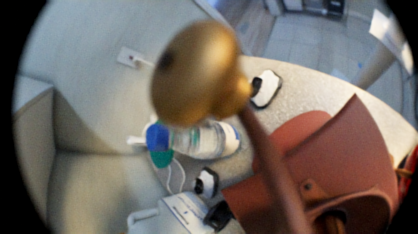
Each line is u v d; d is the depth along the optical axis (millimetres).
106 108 380
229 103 53
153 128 112
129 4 258
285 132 210
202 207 281
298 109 212
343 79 657
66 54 159
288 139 204
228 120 312
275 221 85
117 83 384
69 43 150
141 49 402
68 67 187
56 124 188
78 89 254
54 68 131
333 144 72
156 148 110
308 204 70
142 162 545
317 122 174
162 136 113
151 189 411
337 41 674
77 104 266
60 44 115
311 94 197
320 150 79
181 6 416
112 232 140
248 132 52
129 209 261
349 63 608
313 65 869
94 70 287
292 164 93
